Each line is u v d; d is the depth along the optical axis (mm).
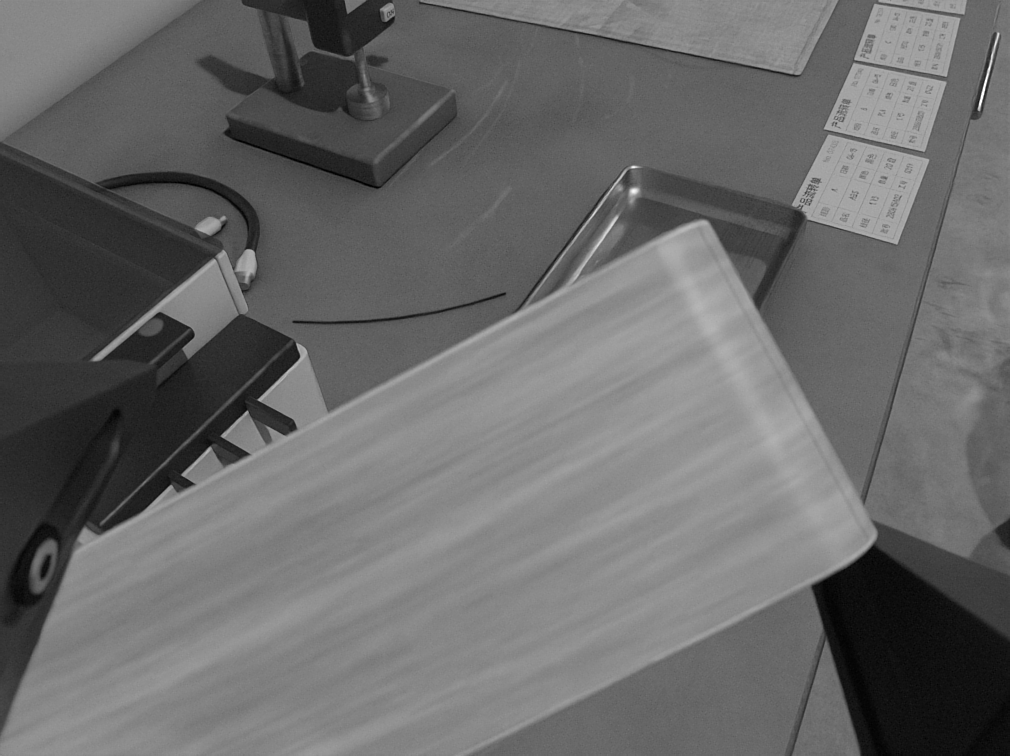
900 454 1481
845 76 713
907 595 97
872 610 103
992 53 915
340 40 595
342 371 530
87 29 774
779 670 397
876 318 535
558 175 645
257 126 670
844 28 763
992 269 1759
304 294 577
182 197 654
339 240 611
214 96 745
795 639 406
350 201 639
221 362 379
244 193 652
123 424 105
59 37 751
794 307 545
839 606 111
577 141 672
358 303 568
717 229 591
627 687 396
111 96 755
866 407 491
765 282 555
